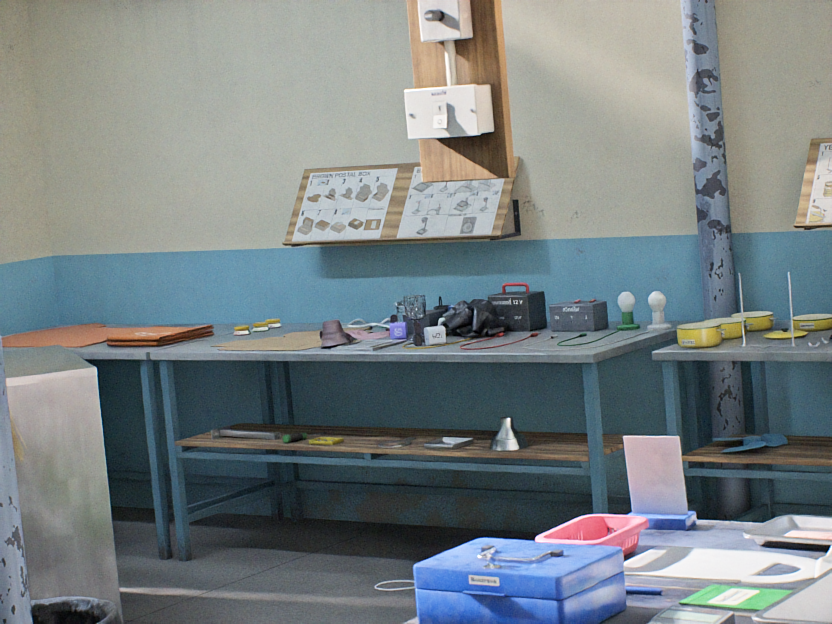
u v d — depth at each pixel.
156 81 8.662
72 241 9.064
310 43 8.178
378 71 8.010
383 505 8.286
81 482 6.728
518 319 7.465
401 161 8.007
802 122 7.038
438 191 7.824
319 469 8.448
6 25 8.933
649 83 7.350
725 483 7.263
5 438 4.452
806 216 6.893
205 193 8.593
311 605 7.061
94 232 8.982
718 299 7.186
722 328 6.773
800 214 6.909
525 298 7.436
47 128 9.057
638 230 7.456
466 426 8.003
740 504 7.264
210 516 8.726
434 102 2.948
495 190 7.674
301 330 8.109
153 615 7.110
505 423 7.085
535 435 7.298
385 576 7.387
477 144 2.974
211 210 8.587
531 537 7.806
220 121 8.494
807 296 7.116
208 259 8.632
